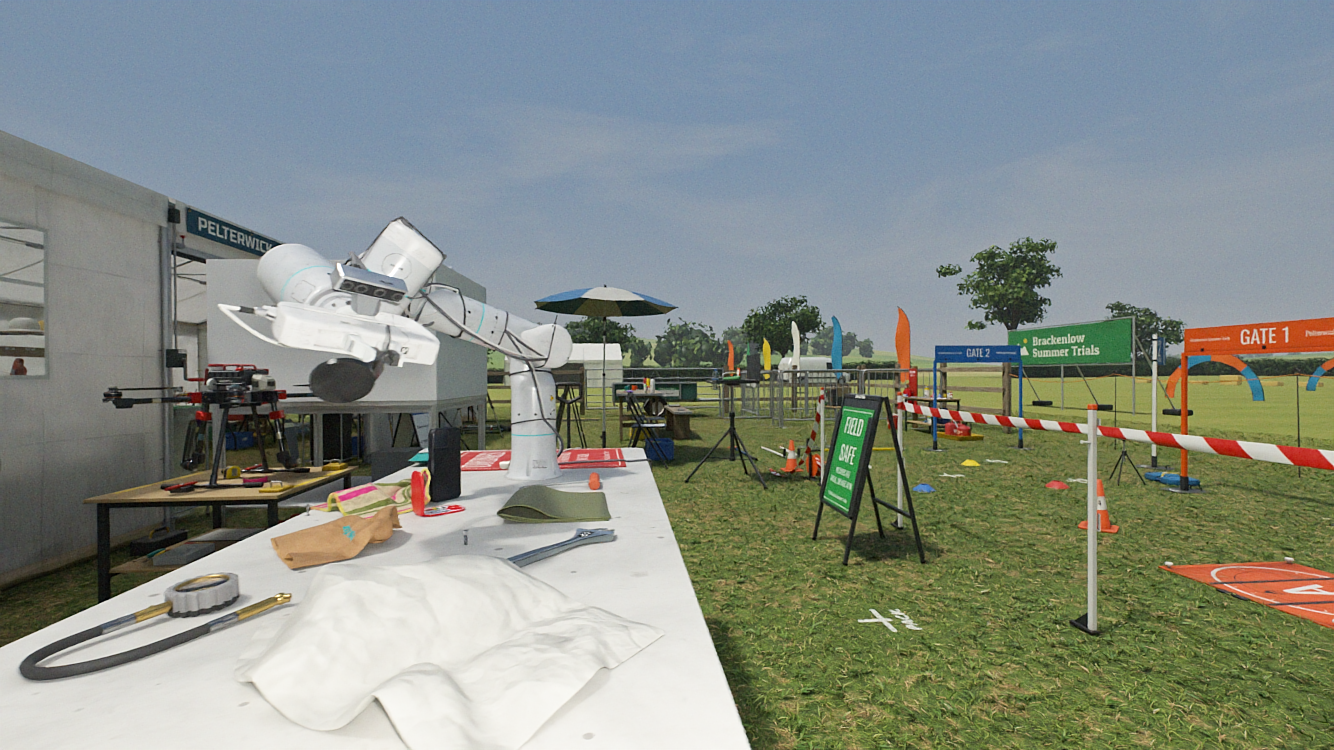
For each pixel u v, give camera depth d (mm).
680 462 6575
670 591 748
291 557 887
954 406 10813
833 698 1787
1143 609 2439
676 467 6206
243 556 905
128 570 2515
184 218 3822
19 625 2350
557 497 1273
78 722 472
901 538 3477
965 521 3896
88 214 3162
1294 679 1880
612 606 701
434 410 3460
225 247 4270
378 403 3435
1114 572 2890
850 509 3036
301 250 857
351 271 724
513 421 1578
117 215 3346
